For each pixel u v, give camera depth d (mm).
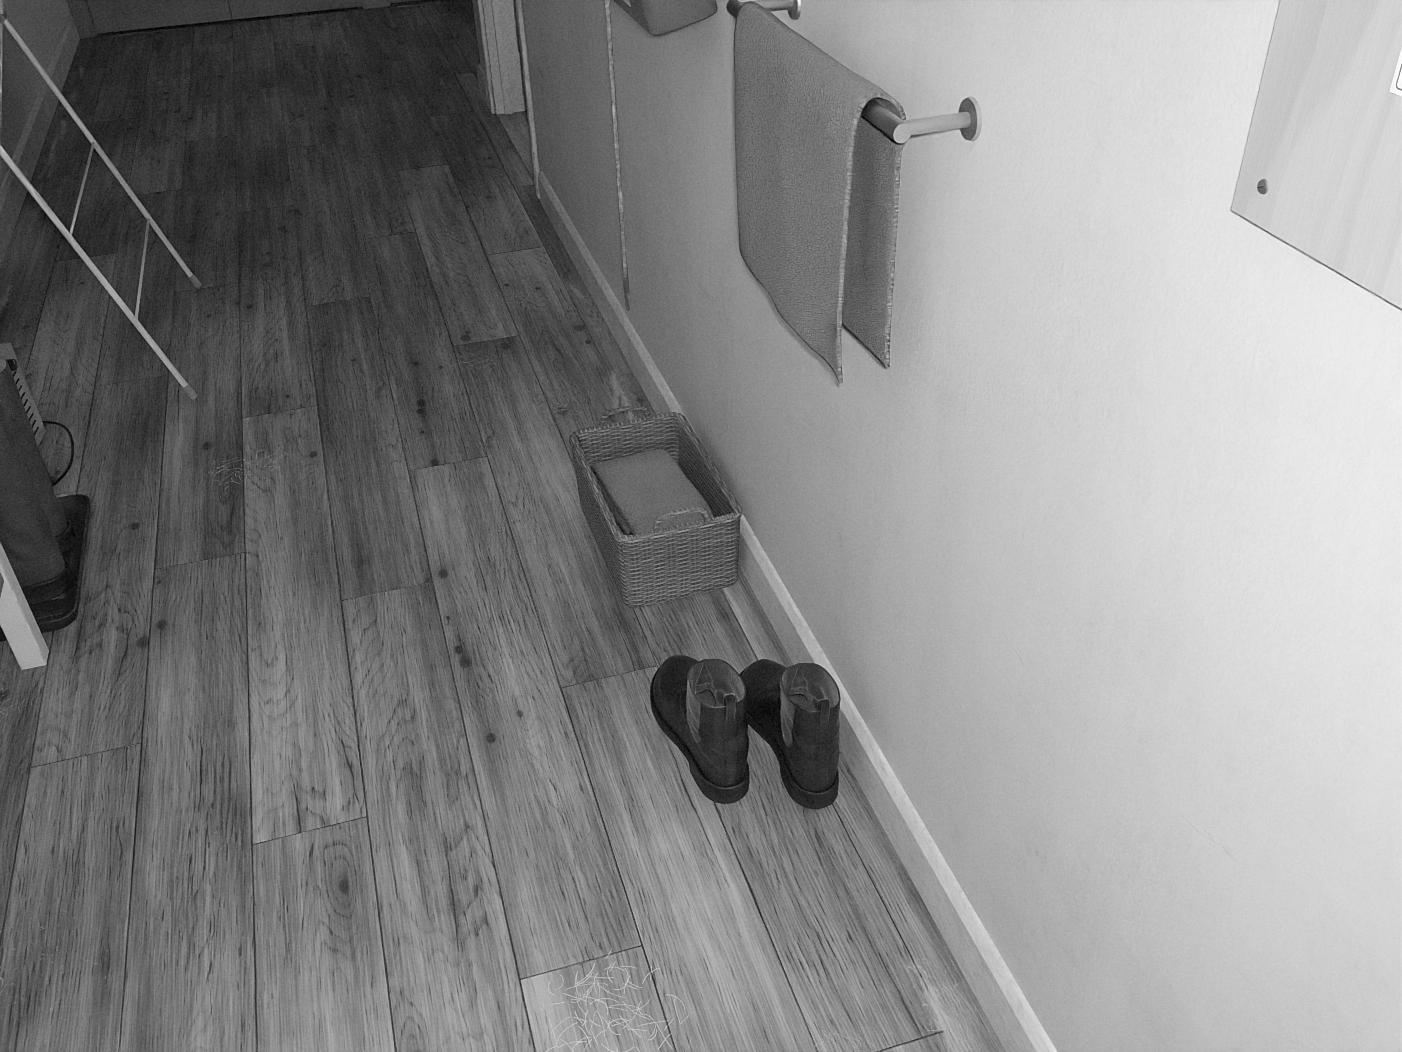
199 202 3723
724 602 2157
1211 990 1049
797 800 1782
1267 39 774
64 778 1870
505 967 1588
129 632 2138
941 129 1138
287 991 1569
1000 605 1289
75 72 4854
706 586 2169
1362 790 825
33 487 2114
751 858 1715
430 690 2001
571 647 2075
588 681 2008
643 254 2552
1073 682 1173
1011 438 1195
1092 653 1128
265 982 1580
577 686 1999
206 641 2113
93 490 2494
